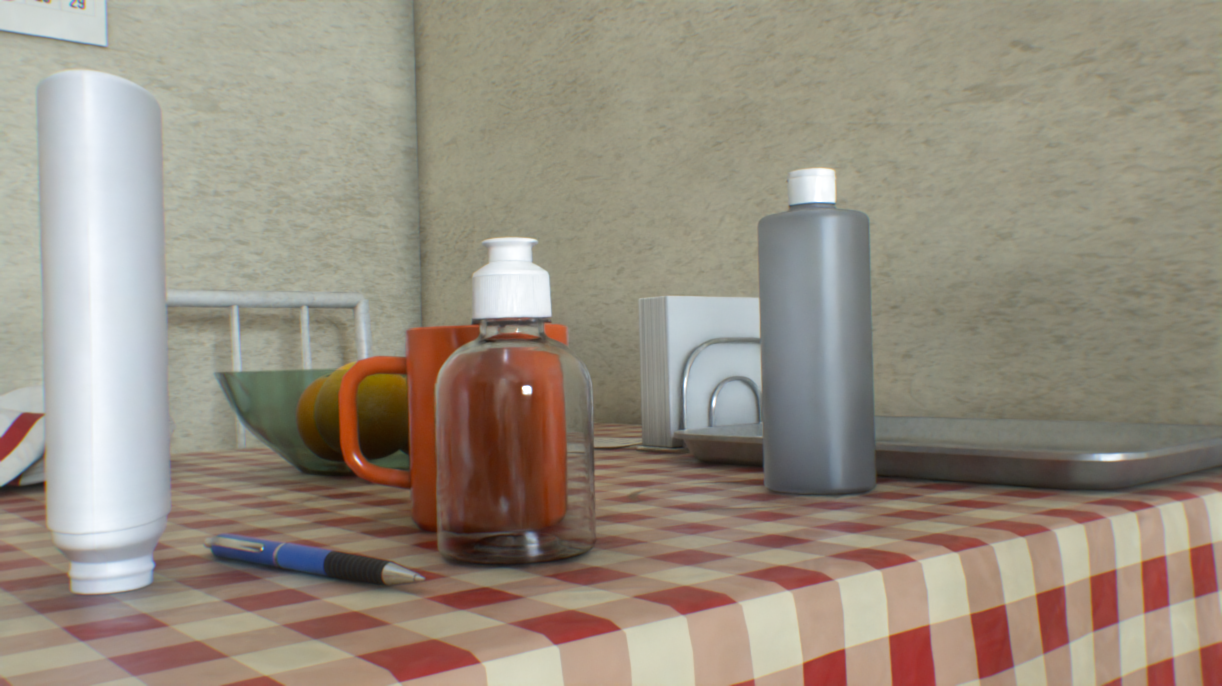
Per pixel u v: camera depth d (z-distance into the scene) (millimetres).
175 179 1477
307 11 1603
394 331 1679
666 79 1268
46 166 376
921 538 464
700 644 346
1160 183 843
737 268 1185
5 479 710
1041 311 918
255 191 1546
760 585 378
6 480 709
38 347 1367
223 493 694
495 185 1544
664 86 1271
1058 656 476
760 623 363
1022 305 931
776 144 1140
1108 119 873
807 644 376
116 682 284
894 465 679
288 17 1584
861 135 1056
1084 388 890
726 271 1198
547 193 1450
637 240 1311
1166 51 839
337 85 1630
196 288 1491
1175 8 834
